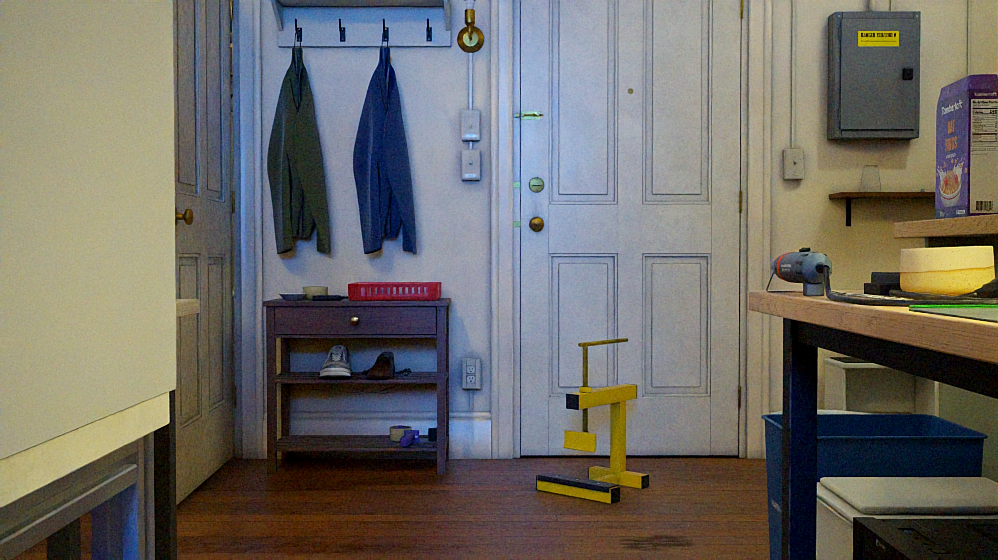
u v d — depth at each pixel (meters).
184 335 3.503
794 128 4.173
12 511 0.608
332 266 4.204
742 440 4.218
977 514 1.625
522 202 4.194
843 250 4.194
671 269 4.205
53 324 0.627
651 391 4.226
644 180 4.193
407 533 3.077
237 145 4.192
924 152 4.182
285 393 4.163
